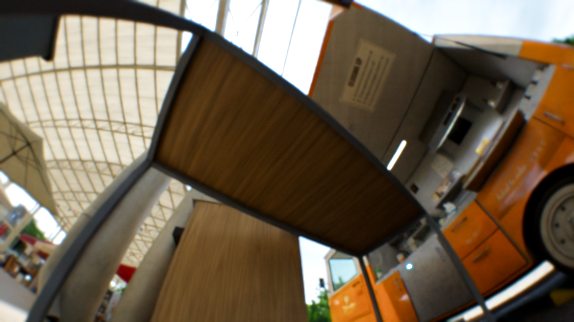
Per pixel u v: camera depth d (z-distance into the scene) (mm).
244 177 591
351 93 1547
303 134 505
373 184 629
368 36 1221
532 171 508
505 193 666
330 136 510
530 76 561
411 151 1995
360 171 590
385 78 1443
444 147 1718
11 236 4666
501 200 688
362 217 744
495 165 744
